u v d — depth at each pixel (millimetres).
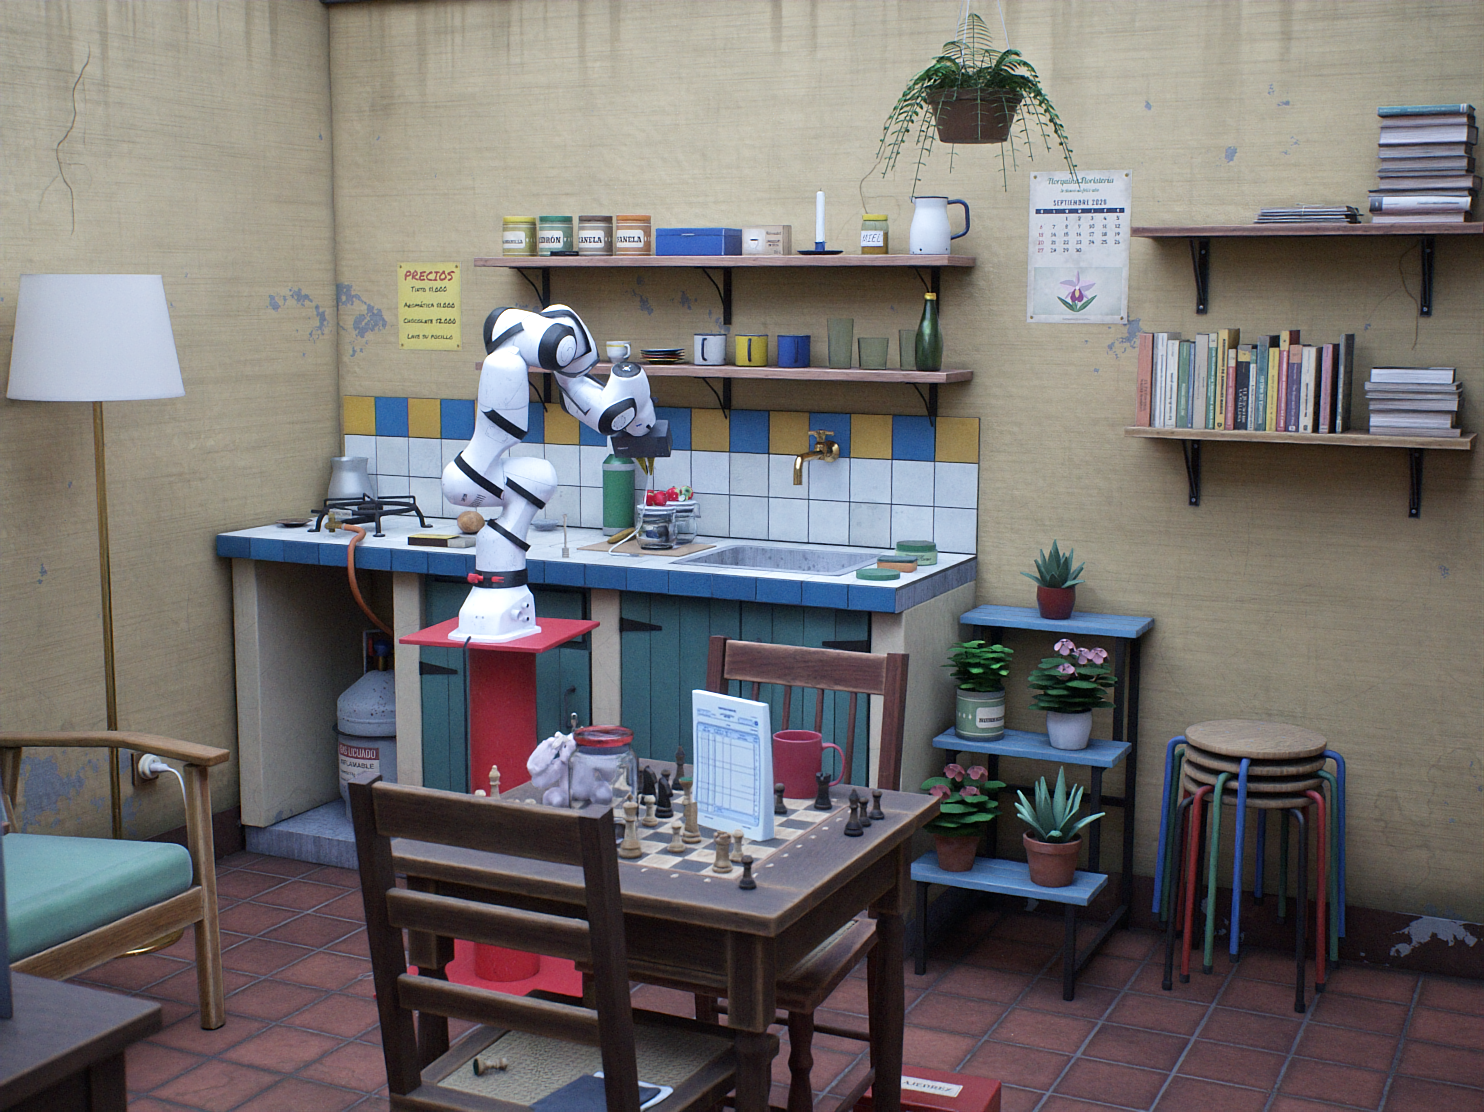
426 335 5306
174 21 4764
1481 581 4152
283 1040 3897
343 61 5312
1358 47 4121
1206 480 4391
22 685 4452
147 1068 3756
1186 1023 4004
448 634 4089
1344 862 4142
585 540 4905
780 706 4381
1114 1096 3641
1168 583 4462
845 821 2909
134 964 4330
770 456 4873
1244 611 4391
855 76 4644
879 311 4696
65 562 4550
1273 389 4111
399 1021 2536
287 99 5178
